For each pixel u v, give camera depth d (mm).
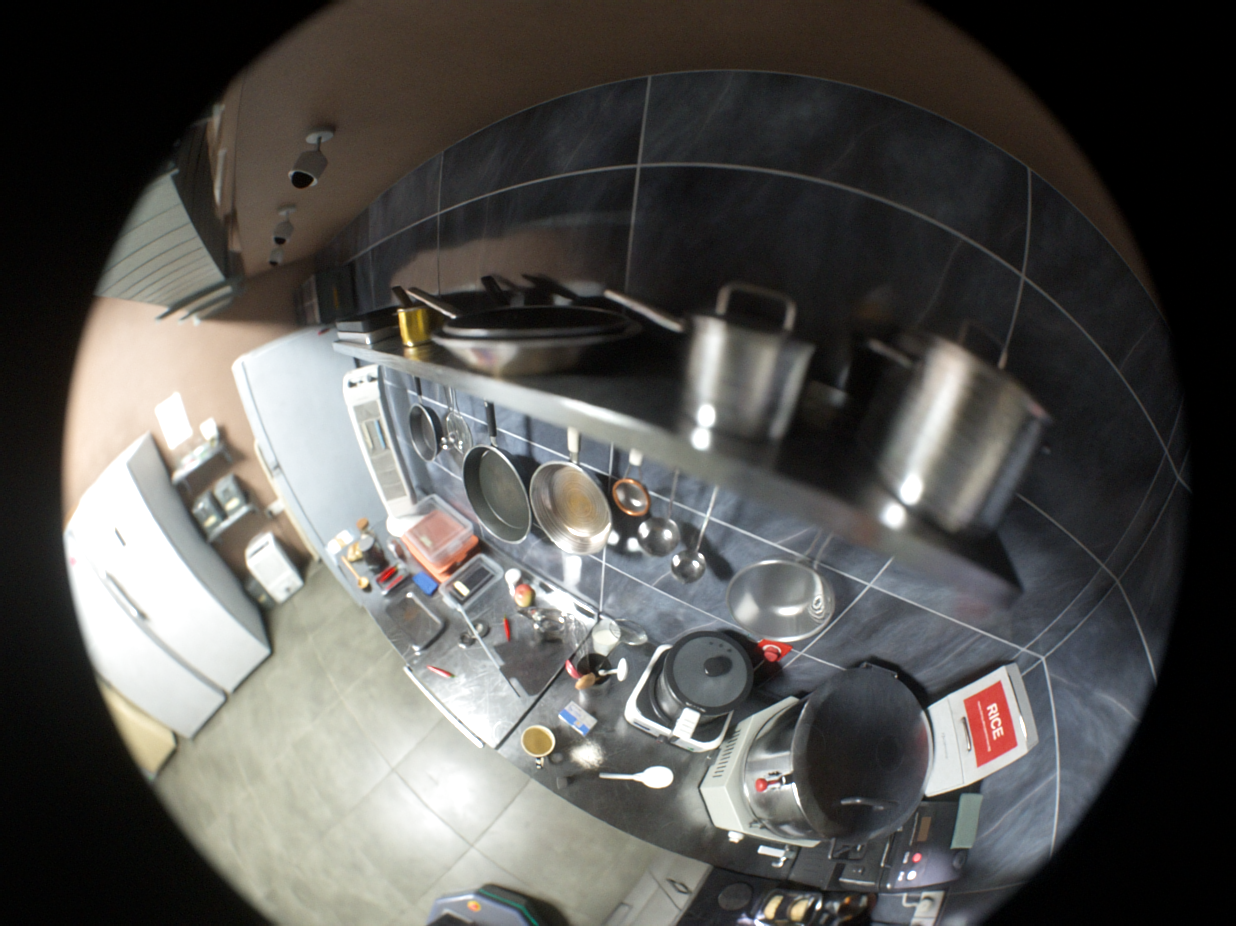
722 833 496
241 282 685
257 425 802
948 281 215
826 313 342
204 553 772
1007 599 139
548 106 303
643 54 163
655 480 645
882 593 484
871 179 200
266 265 719
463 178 462
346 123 153
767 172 268
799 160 235
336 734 946
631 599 915
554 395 310
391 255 714
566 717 754
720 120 241
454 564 1176
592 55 167
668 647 852
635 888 611
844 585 526
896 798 237
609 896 611
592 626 1058
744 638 754
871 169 191
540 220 461
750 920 226
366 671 1345
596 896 606
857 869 201
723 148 271
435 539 1195
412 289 447
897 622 488
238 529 1164
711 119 245
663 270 424
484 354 305
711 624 790
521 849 780
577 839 875
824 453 272
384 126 225
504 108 300
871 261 269
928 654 466
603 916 504
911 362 190
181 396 536
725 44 117
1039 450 113
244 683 809
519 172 413
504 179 433
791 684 759
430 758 1067
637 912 423
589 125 313
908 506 215
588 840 877
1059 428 165
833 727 390
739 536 606
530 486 684
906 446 208
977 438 146
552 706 807
